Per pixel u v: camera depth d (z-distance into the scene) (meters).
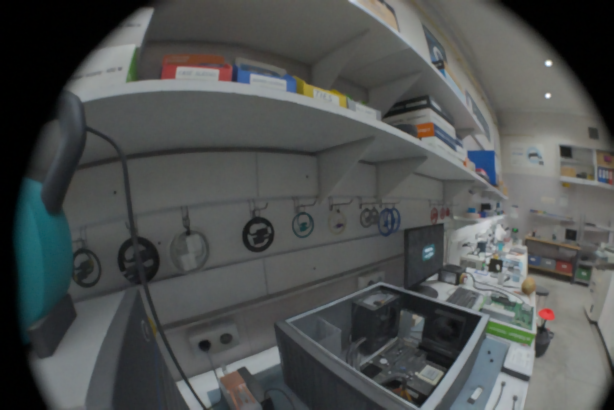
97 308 0.145
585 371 0.875
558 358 1.207
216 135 0.391
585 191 2.260
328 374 0.346
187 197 0.451
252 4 0.252
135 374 0.107
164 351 0.477
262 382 0.544
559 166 2.559
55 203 0.078
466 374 0.397
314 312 0.548
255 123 0.363
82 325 0.111
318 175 0.677
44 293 0.067
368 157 0.758
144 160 0.359
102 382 0.066
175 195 0.430
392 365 0.549
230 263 0.572
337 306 0.617
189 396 0.459
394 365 0.563
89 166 0.277
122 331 0.117
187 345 0.522
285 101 0.283
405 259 0.869
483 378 0.467
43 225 0.066
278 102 0.284
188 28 0.269
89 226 0.308
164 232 0.430
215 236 0.517
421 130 0.665
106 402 0.056
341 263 0.823
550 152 2.740
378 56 0.512
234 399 0.336
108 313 0.139
